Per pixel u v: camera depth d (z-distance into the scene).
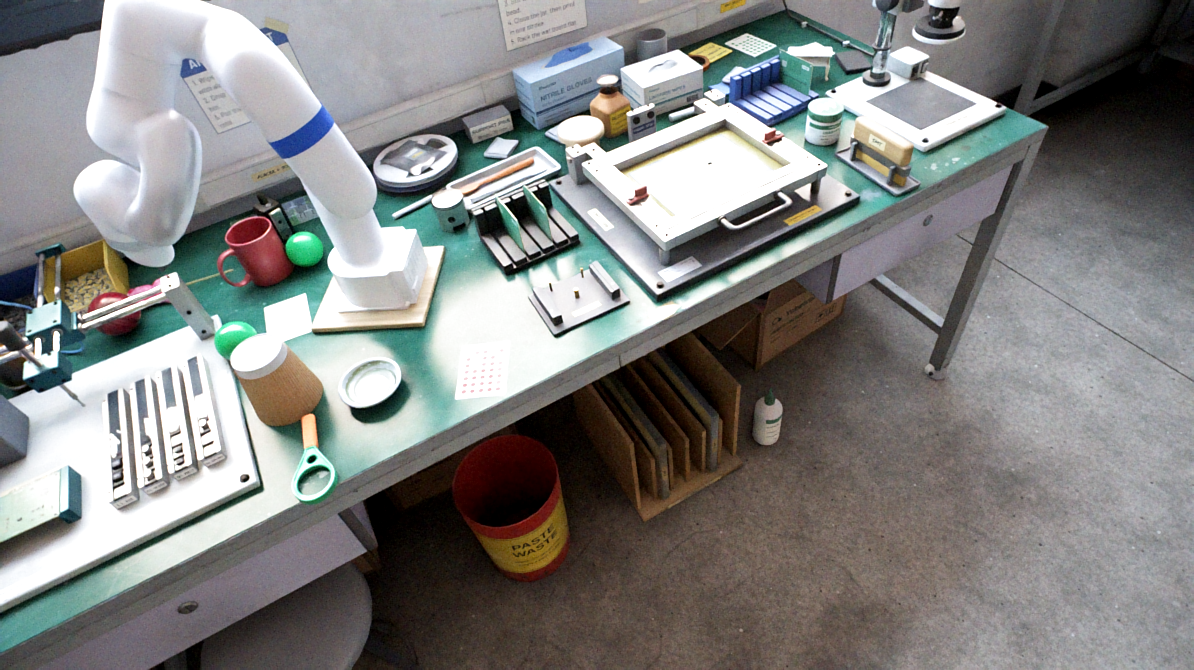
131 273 1.311
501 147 1.467
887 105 1.412
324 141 0.860
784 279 1.191
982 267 1.584
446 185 1.406
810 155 1.219
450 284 1.194
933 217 1.338
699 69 1.481
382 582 1.644
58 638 0.849
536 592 1.589
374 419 1.006
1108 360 1.868
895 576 1.530
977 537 1.571
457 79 1.493
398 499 1.727
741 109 1.474
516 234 1.196
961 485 1.663
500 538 1.418
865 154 1.295
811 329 2.014
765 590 1.539
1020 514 1.598
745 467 1.758
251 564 0.954
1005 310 2.027
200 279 1.256
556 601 1.570
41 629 0.835
